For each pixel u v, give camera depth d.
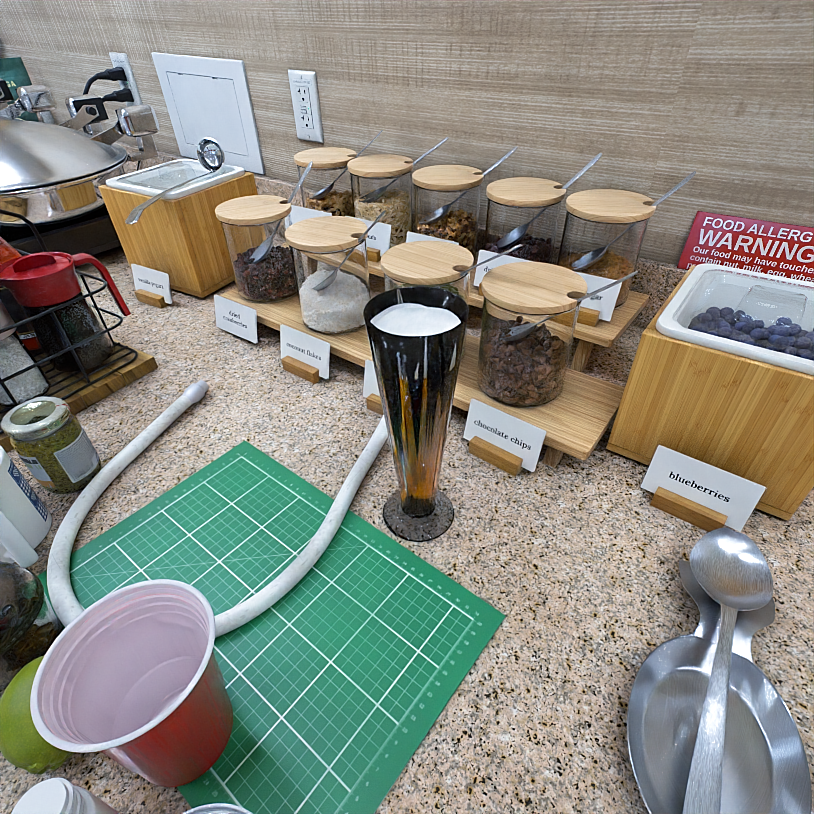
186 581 0.469
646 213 0.628
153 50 1.159
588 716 0.379
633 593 0.453
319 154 0.893
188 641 0.363
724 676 0.364
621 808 0.338
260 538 0.504
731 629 0.384
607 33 0.652
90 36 1.265
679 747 0.362
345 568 0.475
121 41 1.207
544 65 0.711
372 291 0.921
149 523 0.522
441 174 0.782
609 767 0.355
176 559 0.488
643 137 0.686
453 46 0.769
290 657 0.414
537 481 0.557
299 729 0.374
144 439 0.604
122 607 0.332
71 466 0.535
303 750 0.364
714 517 0.493
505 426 0.560
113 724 0.343
